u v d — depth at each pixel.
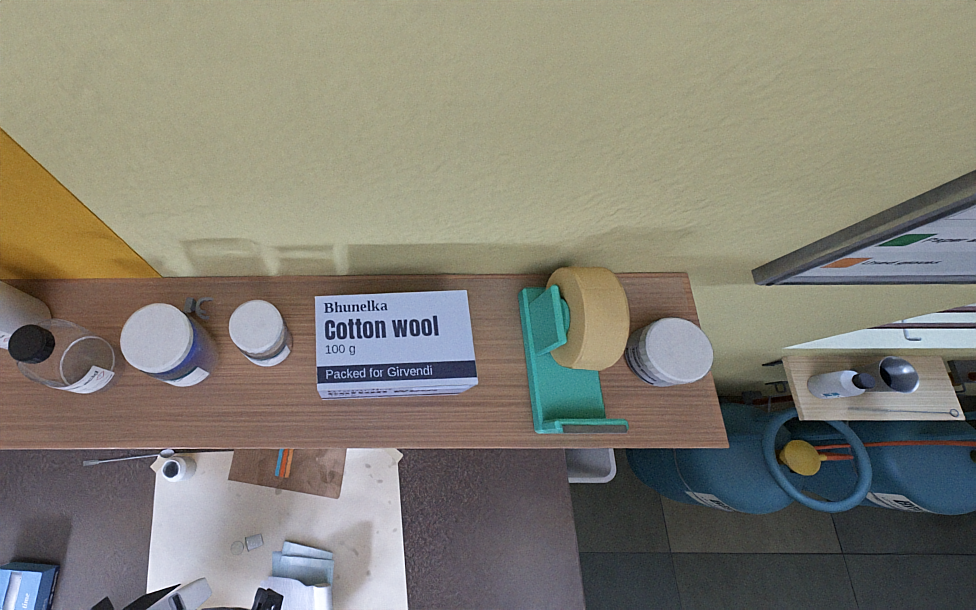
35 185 0.386
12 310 0.508
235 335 0.475
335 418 0.535
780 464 1.326
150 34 0.249
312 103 0.298
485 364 0.550
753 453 1.352
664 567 1.726
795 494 1.195
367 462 1.010
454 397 0.540
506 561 0.948
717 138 0.332
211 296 0.583
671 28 0.245
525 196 0.408
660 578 1.715
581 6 0.233
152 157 0.353
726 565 1.723
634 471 1.816
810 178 0.381
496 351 0.554
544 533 0.961
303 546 0.952
